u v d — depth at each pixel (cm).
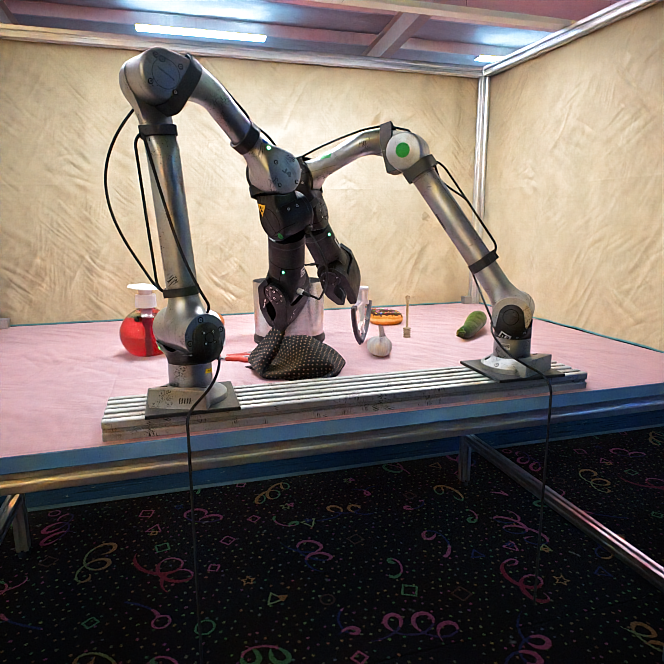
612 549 136.5
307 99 169.1
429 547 170.1
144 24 1004.3
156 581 154.4
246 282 174.3
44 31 142.6
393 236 186.1
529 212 168.4
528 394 94.9
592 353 123.9
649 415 265.3
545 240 160.8
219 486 209.2
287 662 126.1
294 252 92.2
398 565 161.3
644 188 127.4
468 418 91.8
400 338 139.8
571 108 147.4
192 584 153.1
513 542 172.6
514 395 93.9
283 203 86.8
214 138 163.3
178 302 77.6
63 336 143.1
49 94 148.8
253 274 174.4
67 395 95.2
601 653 128.5
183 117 159.9
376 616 140.7
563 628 136.4
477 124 185.7
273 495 202.3
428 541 173.3
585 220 146.1
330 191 176.7
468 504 195.6
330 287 119.6
